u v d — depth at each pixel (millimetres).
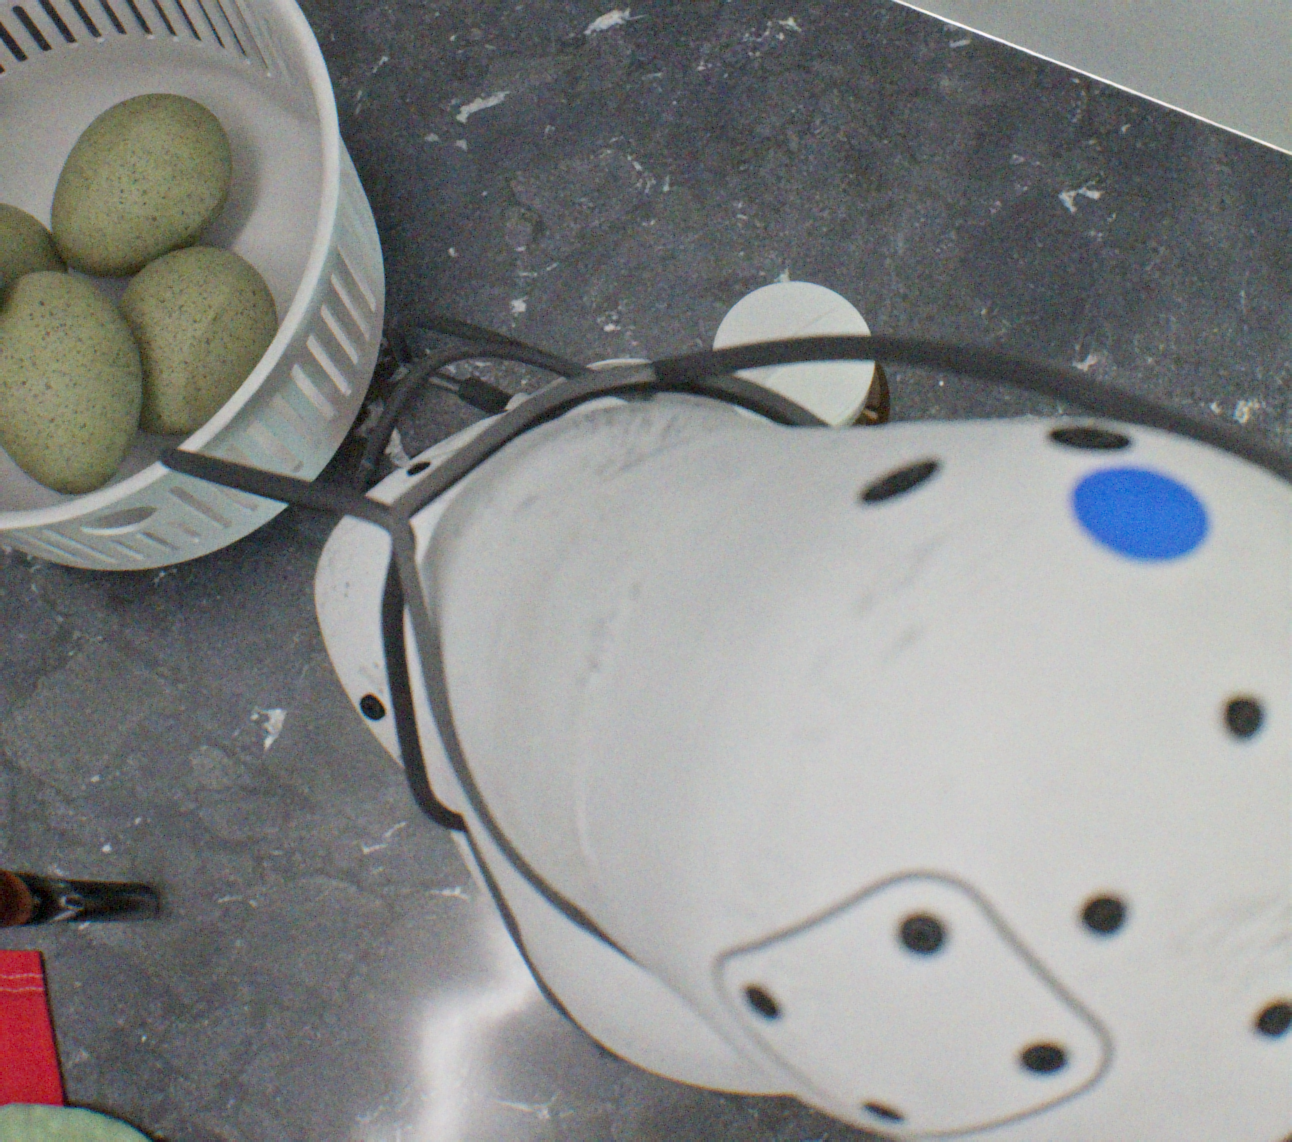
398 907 558
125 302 598
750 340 509
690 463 218
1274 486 157
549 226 678
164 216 610
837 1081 135
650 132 695
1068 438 157
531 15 720
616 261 670
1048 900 126
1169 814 127
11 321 539
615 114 699
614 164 689
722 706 147
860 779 133
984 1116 129
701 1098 523
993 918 126
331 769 582
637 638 175
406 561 256
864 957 129
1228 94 664
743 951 136
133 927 552
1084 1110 125
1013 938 125
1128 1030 124
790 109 697
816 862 133
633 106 700
